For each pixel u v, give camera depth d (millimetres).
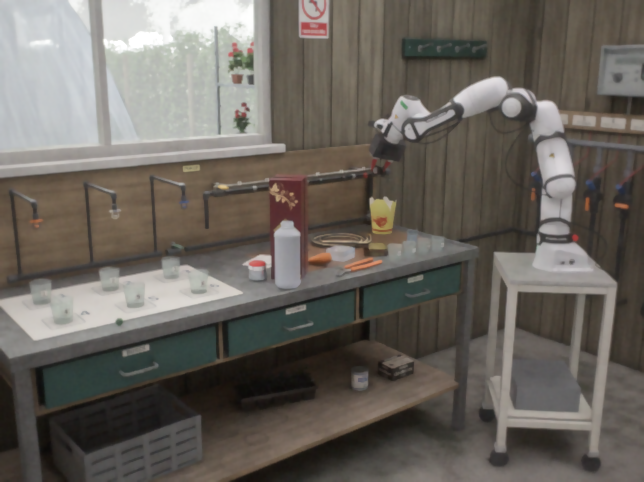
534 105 2528
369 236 2962
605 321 2551
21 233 2317
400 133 2846
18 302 2174
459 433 2981
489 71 3625
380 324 3499
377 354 3239
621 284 3597
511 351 2611
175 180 2622
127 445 2176
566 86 3675
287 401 2788
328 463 2754
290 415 2678
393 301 2603
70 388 1888
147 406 2538
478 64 3556
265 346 2272
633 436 2965
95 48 2402
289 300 2268
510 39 3670
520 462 2768
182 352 2082
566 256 2632
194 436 2337
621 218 3404
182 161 2625
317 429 2577
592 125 3571
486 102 2626
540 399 2712
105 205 2475
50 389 1854
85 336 1921
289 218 2367
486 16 3521
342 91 3053
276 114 2866
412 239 2867
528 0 3695
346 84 3059
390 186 3348
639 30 3328
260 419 2647
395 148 2899
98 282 2373
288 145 2934
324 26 2921
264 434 2541
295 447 2457
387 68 3186
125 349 1965
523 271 2642
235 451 2429
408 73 3272
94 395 1936
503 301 4104
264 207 2896
